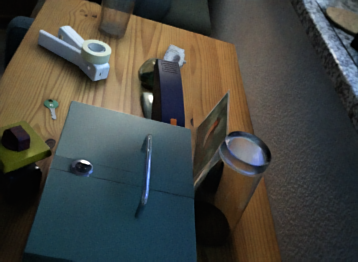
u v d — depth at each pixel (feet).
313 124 2.047
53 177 1.594
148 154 1.672
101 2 5.420
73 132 1.807
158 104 2.291
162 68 2.389
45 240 1.390
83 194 1.578
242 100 2.987
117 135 1.877
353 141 1.709
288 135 2.275
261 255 1.998
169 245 1.524
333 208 1.732
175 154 1.900
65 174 1.623
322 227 1.775
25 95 2.335
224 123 2.186
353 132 1.723
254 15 3.322
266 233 2.112
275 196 2.254
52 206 1.497
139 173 1.745
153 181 1.735
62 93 2.444
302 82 2.262
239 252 1.972
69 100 2.417
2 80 2.370
